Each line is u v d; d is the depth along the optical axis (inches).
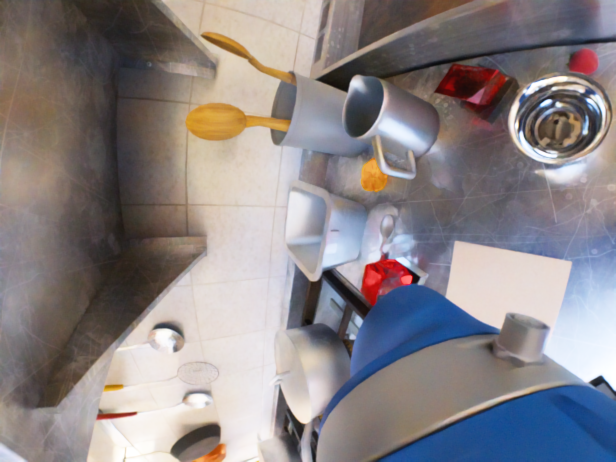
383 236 12.62
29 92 3.60
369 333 3.04
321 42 13.69
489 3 4.17
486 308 7.49
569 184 4.81
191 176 14.91
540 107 4.65
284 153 17.80
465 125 8.11
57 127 5.33
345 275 16.93
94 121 8.00
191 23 10.66
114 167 11.17
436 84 9.08
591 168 4.14
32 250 4.47
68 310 6.12
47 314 4.85
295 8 13.14
